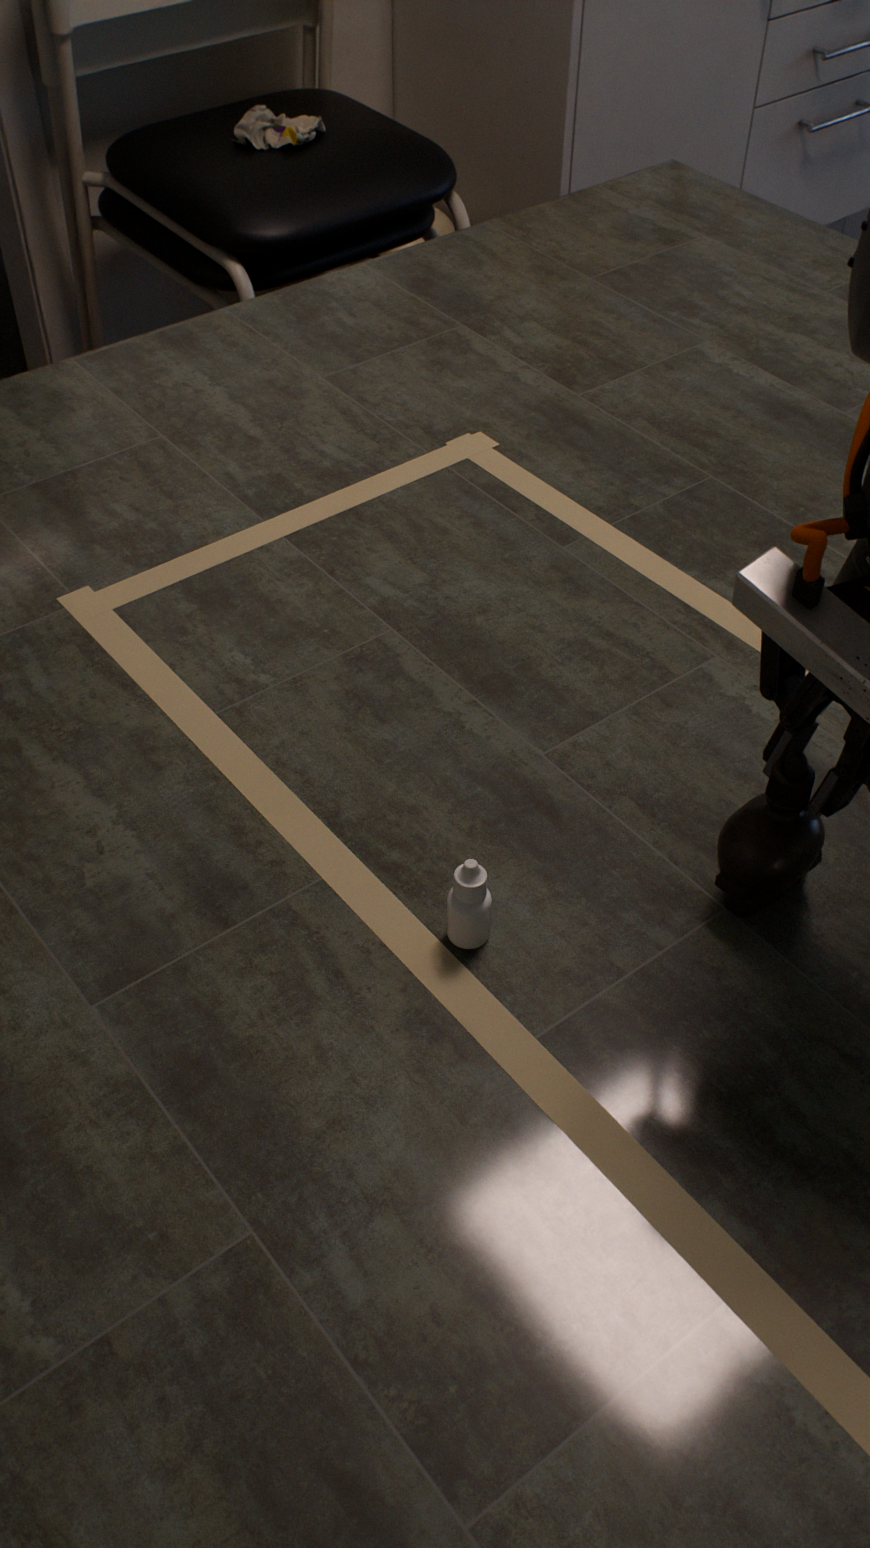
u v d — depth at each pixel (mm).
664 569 1051
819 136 2625
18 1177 688
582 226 1487
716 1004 765
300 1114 714
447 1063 736
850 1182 689
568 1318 639
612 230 1480
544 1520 579
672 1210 678
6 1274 653
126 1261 657
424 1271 655
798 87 2511
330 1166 693
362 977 776
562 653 980
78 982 773
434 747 910
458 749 909
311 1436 602
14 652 976
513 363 1275
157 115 2267
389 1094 723
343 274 1402
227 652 978
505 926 803
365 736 917
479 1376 620
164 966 781
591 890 823
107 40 2048
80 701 940
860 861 841
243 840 850
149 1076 730
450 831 856
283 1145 701
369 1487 588
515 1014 759
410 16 2395
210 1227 670
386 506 1109
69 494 1117
